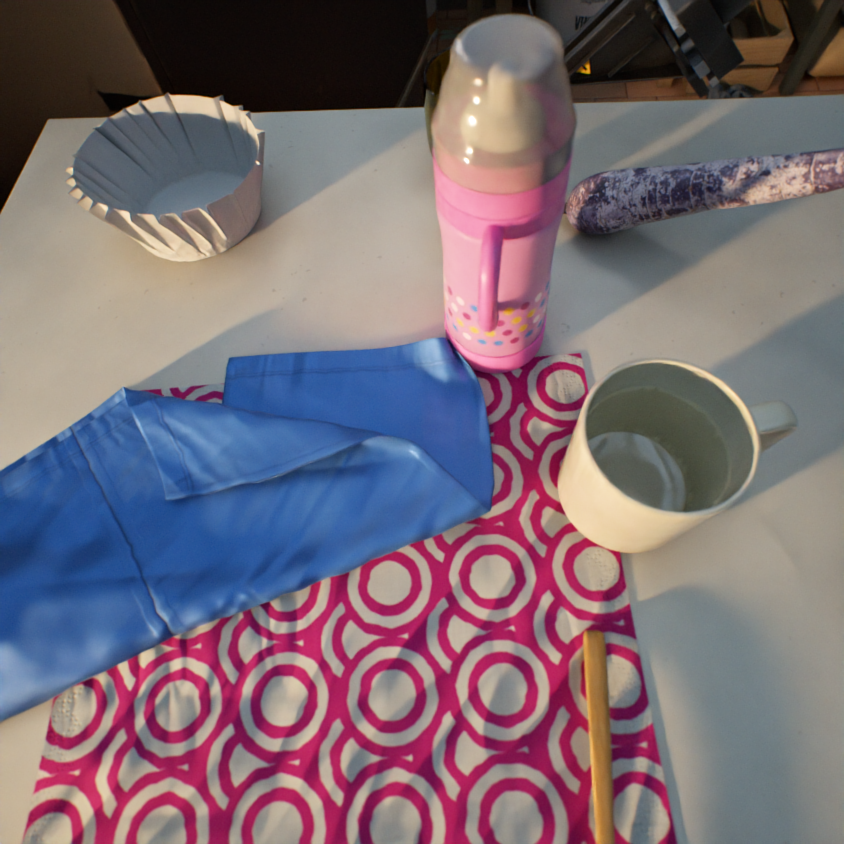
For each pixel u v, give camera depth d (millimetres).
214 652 347
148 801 316
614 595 342
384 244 476
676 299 429
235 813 310
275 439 389
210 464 395
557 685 324
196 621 344
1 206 894
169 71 591
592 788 301
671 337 415
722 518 357
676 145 497
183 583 355
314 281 465
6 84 646
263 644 347
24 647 340
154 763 323
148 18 550
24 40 581
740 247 445
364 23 993
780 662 320
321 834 302
